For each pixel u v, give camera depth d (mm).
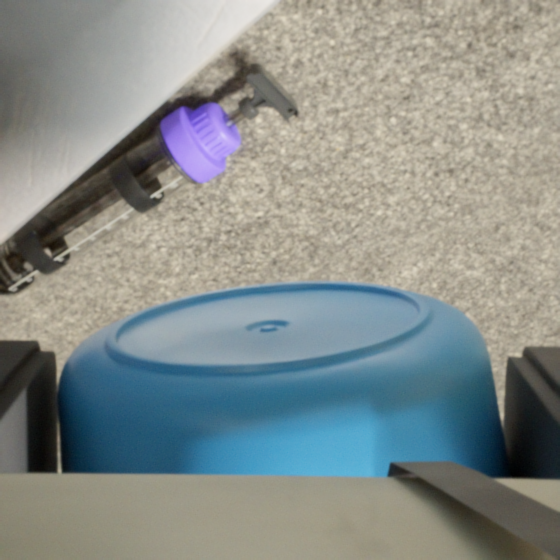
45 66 204
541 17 1404
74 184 1420
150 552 78
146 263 1522
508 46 1421
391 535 82
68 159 217
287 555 77
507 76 1449
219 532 82
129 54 205
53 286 1515
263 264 1564
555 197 1595
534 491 99
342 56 1382
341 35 1363
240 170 1458
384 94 1429
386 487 98
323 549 79
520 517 79
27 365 165
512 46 1422
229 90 1380
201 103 1383
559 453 141
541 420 151
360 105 1432
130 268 1522
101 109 211
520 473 164
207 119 1339
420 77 1424
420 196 1545
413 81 1425
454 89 1445
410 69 1413
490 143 1512
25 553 78
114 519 86
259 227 1522
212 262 1544
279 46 1356
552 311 1740
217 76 1364
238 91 1383
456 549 80
